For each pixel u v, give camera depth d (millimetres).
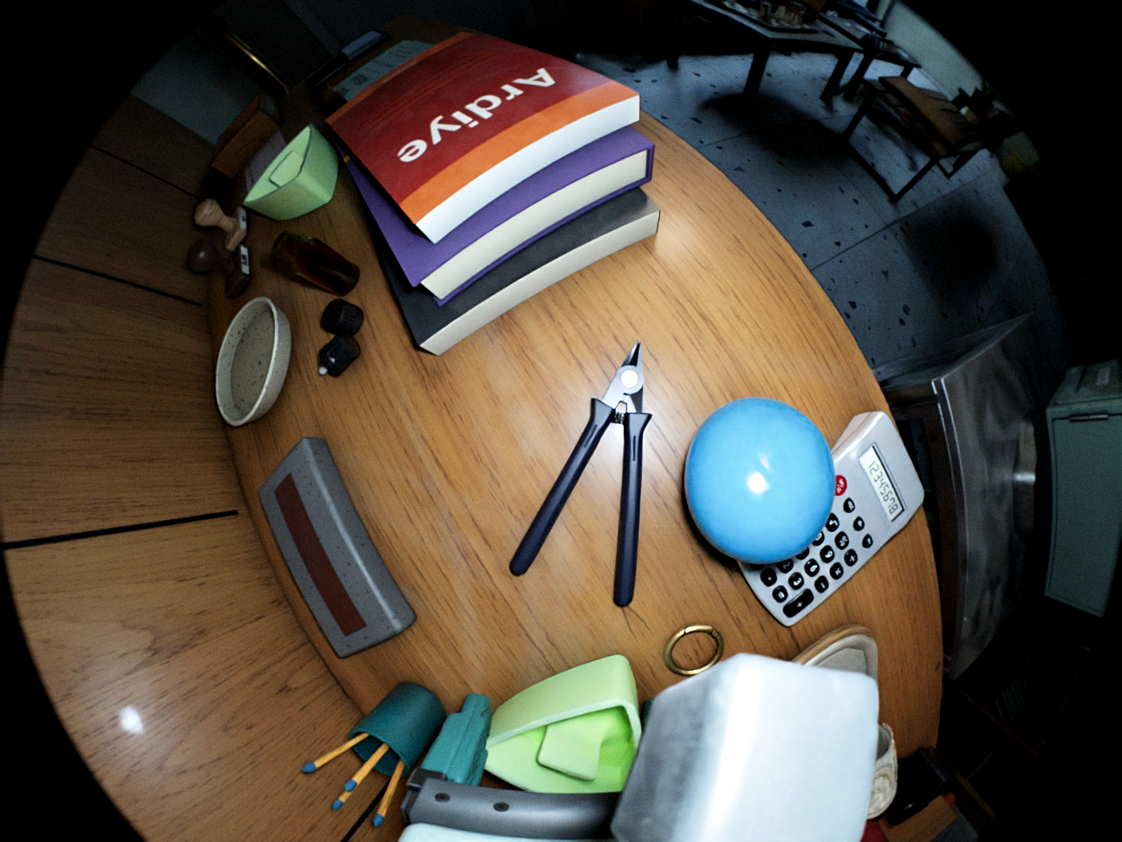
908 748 130
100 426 88
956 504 215
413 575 189
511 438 179
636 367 161
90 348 76
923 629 138
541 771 150
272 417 207
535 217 139
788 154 823
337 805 95
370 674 197
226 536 184
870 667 136
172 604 112
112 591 68
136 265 121
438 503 186
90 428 78
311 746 145
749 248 159
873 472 132
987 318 664
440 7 596
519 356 178
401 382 189
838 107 738
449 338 173
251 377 198
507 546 180
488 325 181
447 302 160
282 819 80
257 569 199
